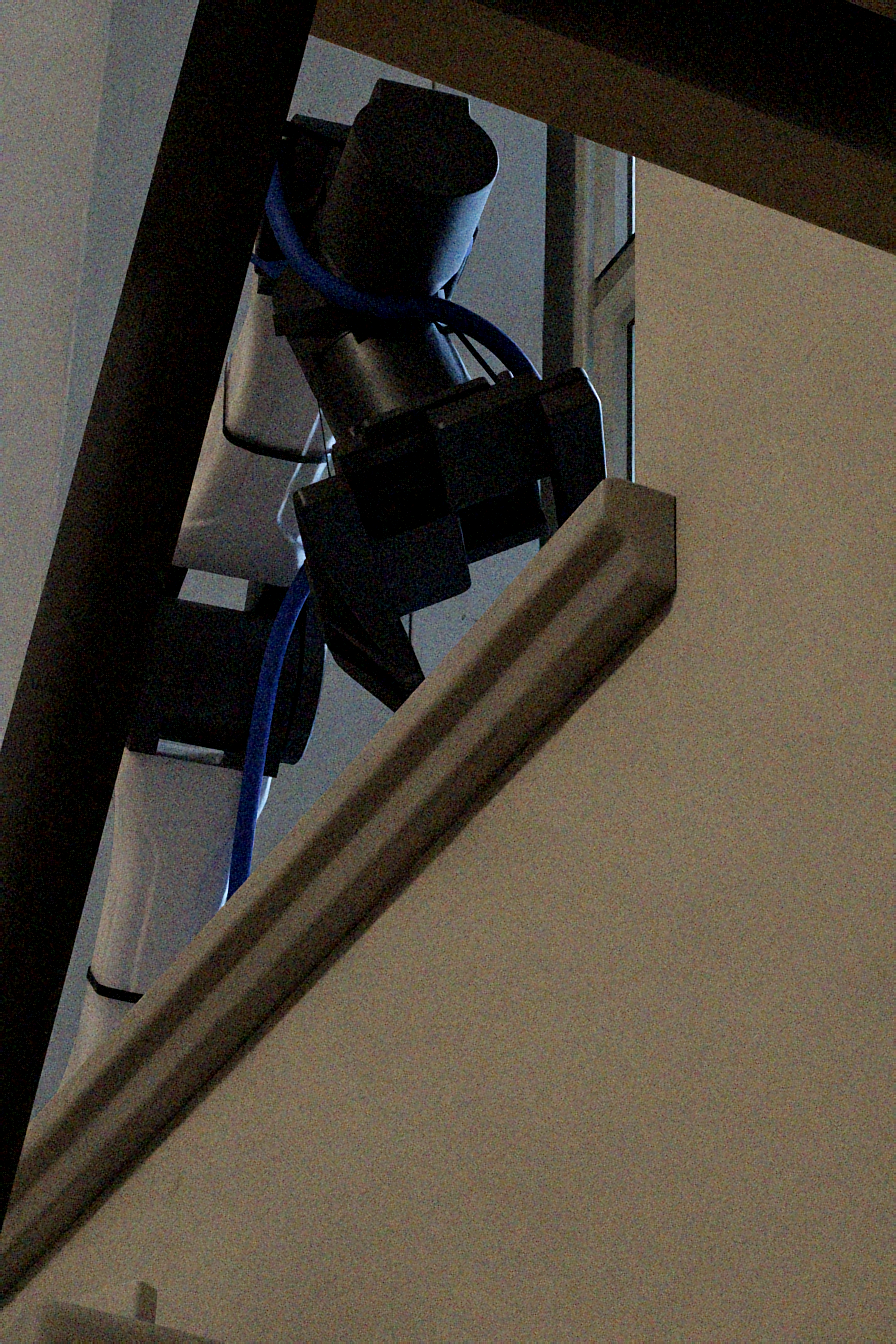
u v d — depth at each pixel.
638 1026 1.054
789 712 1.027
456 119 1.509
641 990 1.059
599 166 2.497
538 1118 1.095
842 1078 0.944
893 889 0.949
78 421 2.258
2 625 2.312
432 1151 1.155
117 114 2.397
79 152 2.532
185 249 0.461
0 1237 1.460
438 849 1.219
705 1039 1.016
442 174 1.484
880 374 1.035
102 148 2.378
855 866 0.970
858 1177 0.924
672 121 0.785
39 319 2.446
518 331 2.396
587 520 1.123
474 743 1.182
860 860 0.968
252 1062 1.313
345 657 1.526
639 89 0.778
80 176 2.521
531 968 1.129
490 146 1.504
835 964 0.964
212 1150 1.324
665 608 1.117
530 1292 1.067
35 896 0.447
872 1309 0.900
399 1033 1.204
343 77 2.470
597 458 1.476
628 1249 1.021
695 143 0.790
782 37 0.709
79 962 2.063
